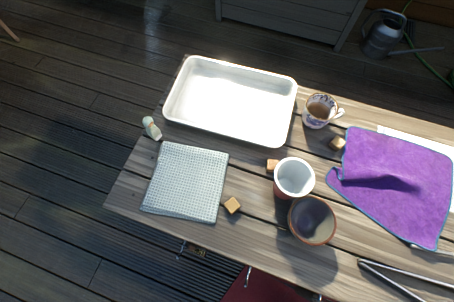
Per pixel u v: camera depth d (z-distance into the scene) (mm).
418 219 529
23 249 1282
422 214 533
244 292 1189
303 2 1604
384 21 1690
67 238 1302
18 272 1237
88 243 1292
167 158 582
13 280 1224
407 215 532
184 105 648
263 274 1220
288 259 499
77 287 1209
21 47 1859
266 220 532
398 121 631
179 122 587
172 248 1282
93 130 1568
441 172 572
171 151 585
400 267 493
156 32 1922
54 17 1995
